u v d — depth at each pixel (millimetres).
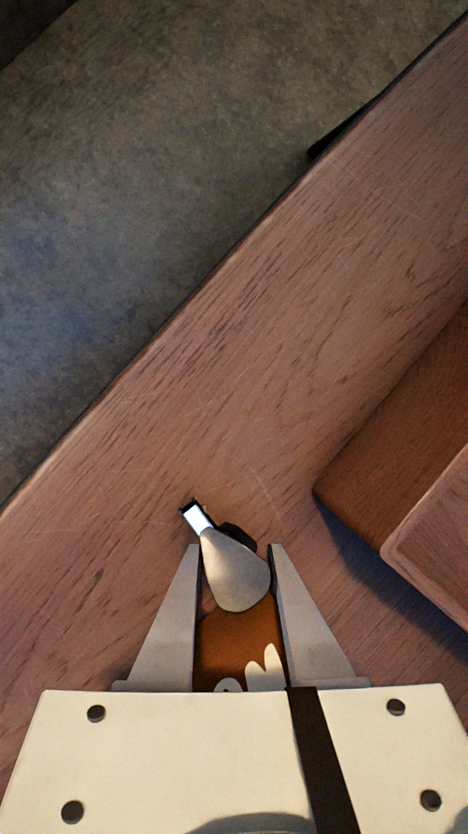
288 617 216
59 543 265
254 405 277
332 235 267
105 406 255
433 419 248
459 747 138
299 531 304
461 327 282
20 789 121
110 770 129
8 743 285
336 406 291
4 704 278
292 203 257
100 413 256
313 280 270
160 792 124
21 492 255
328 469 294
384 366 293
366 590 328
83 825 114
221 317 261
